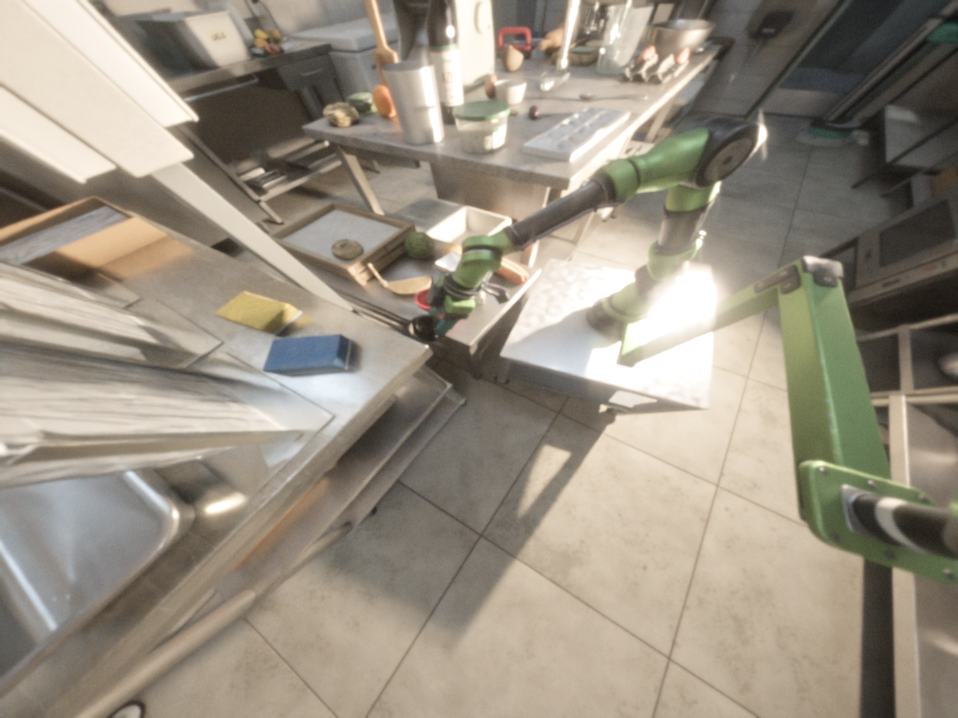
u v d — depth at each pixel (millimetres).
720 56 2184
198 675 729
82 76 236
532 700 679
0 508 259
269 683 715
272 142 2005
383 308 702
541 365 677
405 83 490
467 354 772
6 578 226
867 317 1270
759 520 861
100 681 210
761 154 2186
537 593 789
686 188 325
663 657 709
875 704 652
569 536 861
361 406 301
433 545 863
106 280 437
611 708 667
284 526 506
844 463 156
